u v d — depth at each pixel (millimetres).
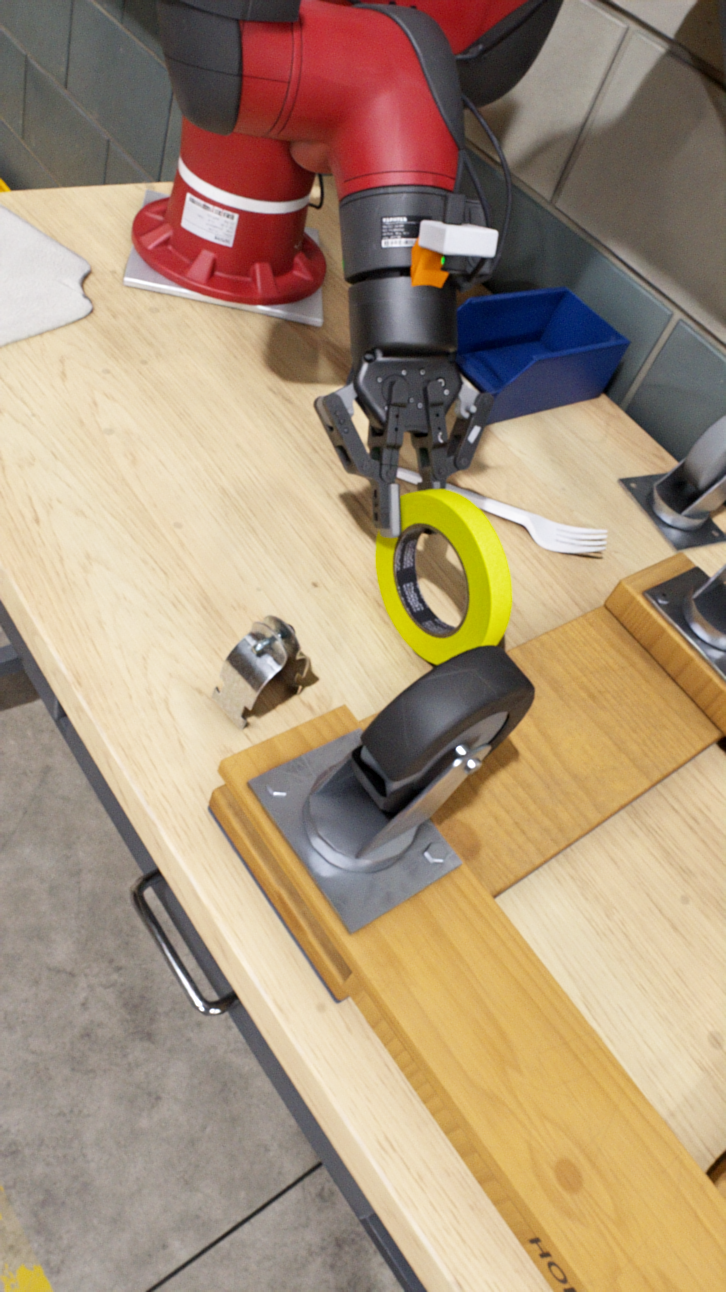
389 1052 463
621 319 977
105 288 865
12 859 1398
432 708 423
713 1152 502
